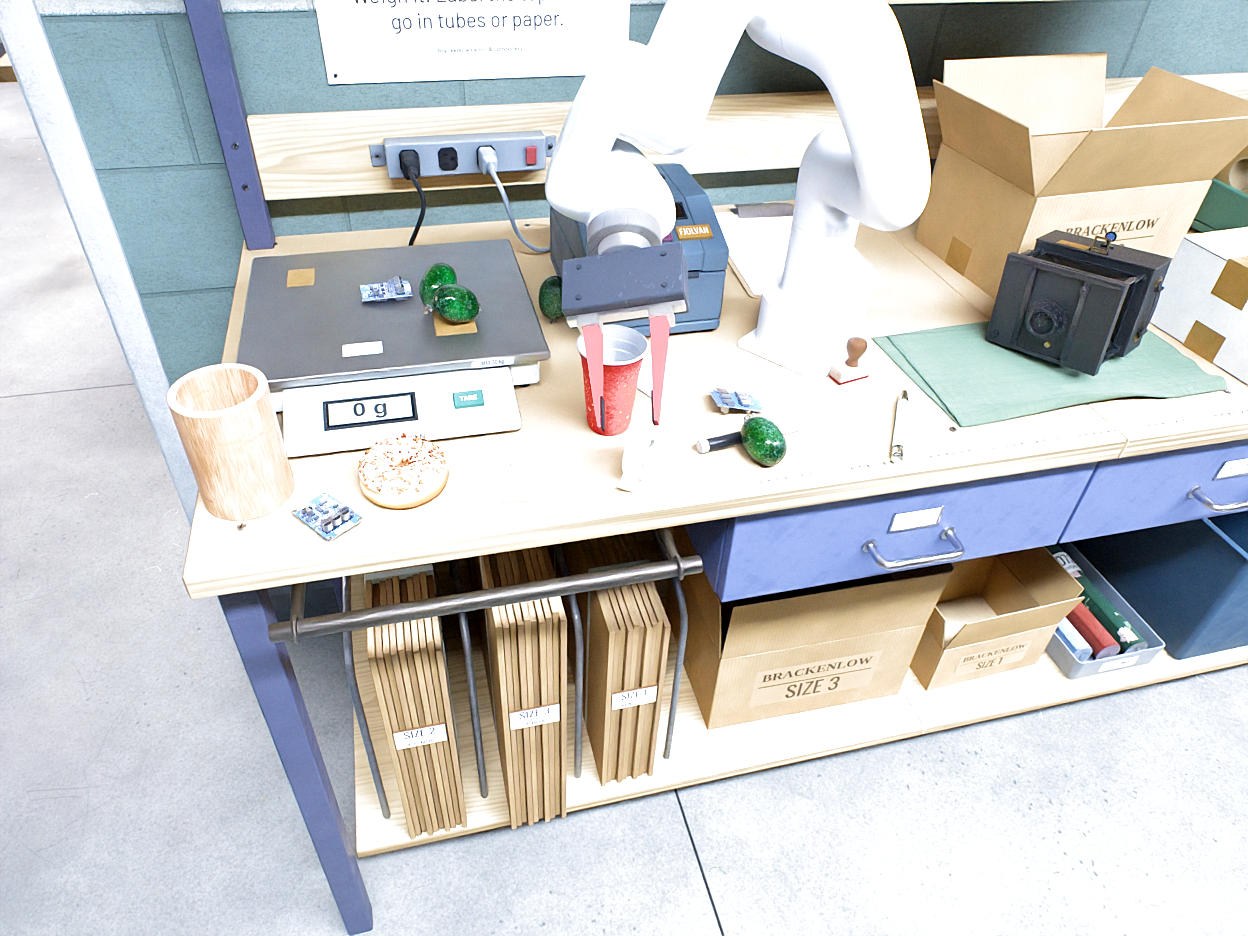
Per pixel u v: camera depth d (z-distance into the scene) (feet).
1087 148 3.574
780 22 2.639
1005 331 3.746
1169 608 5.478
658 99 2.633
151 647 6.033
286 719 3.344
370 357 3.235
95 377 8.575
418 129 4.204
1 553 6.684
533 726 3.978
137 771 5.302
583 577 2.864
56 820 5.045
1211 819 5.278
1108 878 4.973
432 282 3.437
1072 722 5.792
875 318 3.992
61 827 5.013
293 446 3.009
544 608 3.553
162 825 5.042
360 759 4.791
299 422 3.066
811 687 4.961
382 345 3.303
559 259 4.045
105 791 5.194
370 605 3.694
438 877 4.858
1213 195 4.701
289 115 4.051
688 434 3.252
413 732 3.865
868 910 4.791
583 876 4.888
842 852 5.044
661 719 5.053
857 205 3.038
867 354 3.742
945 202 4.397
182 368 4.864
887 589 4.475
